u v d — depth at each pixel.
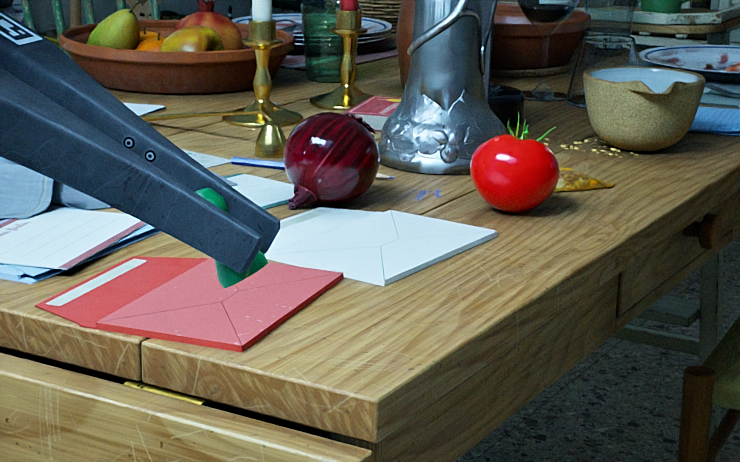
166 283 0.951
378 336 0.872
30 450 0.884
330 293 0.952
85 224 1.081
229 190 0.457
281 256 1.018
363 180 1.153
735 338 1.774
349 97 1.609
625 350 3.000
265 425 0.808
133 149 0.460
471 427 1.033
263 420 0.840
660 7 2.122
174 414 0.821
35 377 0.872
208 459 0.810
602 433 2.578
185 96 1.651
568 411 2.672
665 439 2.561
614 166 1.344
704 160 1.376
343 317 0.905
